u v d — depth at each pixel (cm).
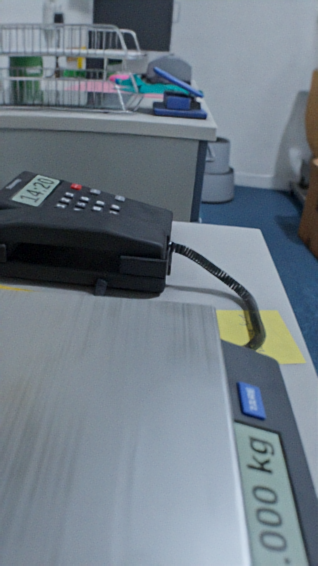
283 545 17.5
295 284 197.8
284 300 41.9
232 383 26.1
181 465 18.2
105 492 16.7
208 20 262.5
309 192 231.4
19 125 67.3
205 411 21.0
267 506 19.1
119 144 69.6
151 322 27.1
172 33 268.0
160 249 38.7
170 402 21.4
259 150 309.5
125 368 23.3
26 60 90.6
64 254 41.9
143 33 201.2
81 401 20.9
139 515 15.9
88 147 70.0
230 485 17.4
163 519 15.8
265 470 21.0
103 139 69.2
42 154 70.7
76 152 70.5
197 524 15.7
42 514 15.5
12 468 17.2
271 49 270.6
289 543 17.7
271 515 18.7
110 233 38.2
